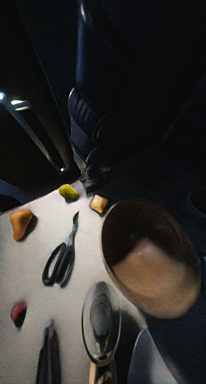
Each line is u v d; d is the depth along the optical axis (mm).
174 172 365
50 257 372
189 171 343
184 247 311
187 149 332
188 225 437
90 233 419
